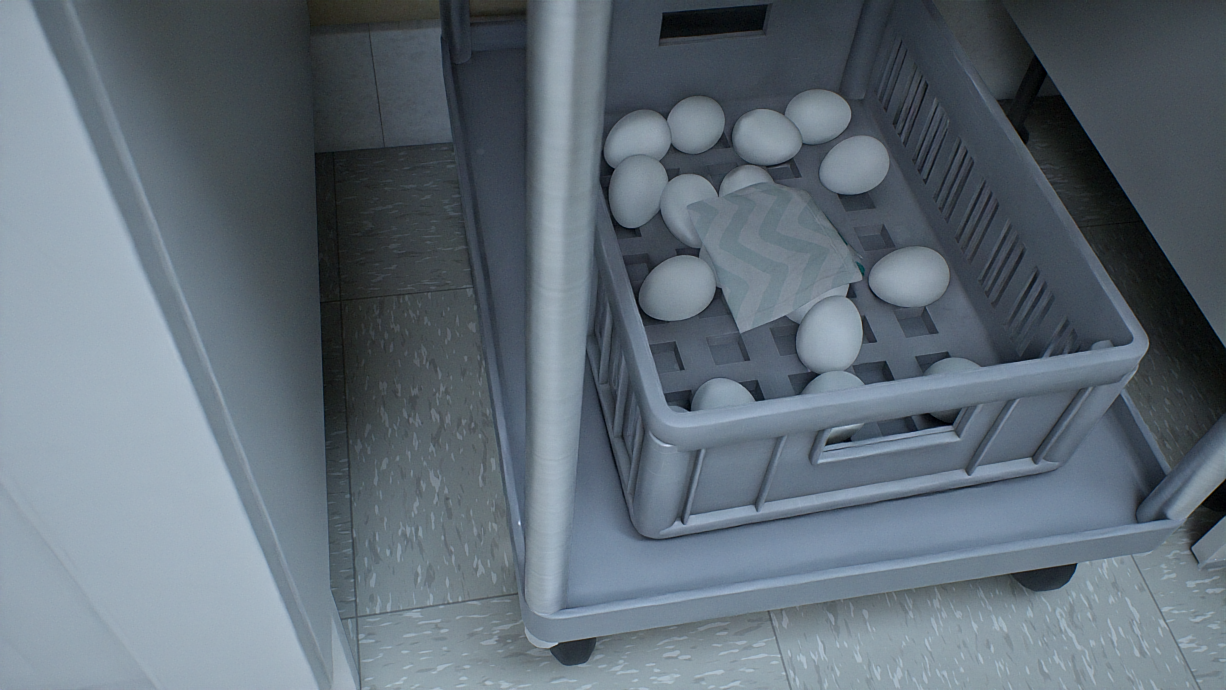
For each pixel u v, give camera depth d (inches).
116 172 11.44
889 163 35.46
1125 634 32.96
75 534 16.16
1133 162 35.48
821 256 29.93
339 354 37.33
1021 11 40.87
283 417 21.31
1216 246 32.19
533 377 17.81
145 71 12.98
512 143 35.57
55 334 12.68
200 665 20.58
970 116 30.55
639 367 23.60
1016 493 28.75
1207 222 32.45
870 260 32.81
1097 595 33.69
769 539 27.46
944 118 31.96
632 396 26.05
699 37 34.60
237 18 21.04
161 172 13.23
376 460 34.92
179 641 19.61
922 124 33.30
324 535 25.98
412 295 39.10
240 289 17.97
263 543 17.82
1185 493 26.70
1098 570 34.21
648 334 30.56
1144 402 38.32
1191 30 32.24
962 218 31.74
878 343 30.90
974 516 28.24
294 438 22.57
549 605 24.58
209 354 14.89
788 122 34.00
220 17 19.00
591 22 12.24
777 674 31.51
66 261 11.80
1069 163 45.64
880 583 26.85
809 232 30.59
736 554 27.15
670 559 26.95
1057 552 27.39
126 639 19.25
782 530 27.64
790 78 36.48
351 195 41.88
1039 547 26.89
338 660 27.91
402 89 41.48
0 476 14.78
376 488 34.31
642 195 31.91
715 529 26.95
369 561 32.81
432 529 33.58
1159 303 41.20
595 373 29.14
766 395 29.56
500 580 32.71
